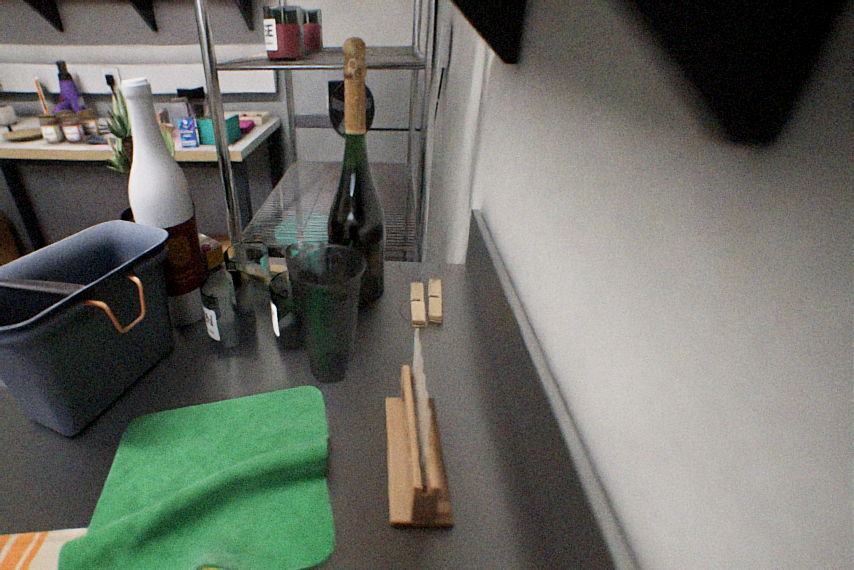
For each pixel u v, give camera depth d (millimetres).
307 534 355
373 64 664
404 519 359
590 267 316
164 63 1872
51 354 396
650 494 238
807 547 153
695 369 206
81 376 435
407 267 741
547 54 416
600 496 278
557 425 330
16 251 2313
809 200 155
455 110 1018
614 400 278
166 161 520
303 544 348
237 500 374
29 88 1925
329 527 359
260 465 377
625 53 276
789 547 160
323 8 1720
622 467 266
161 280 514
